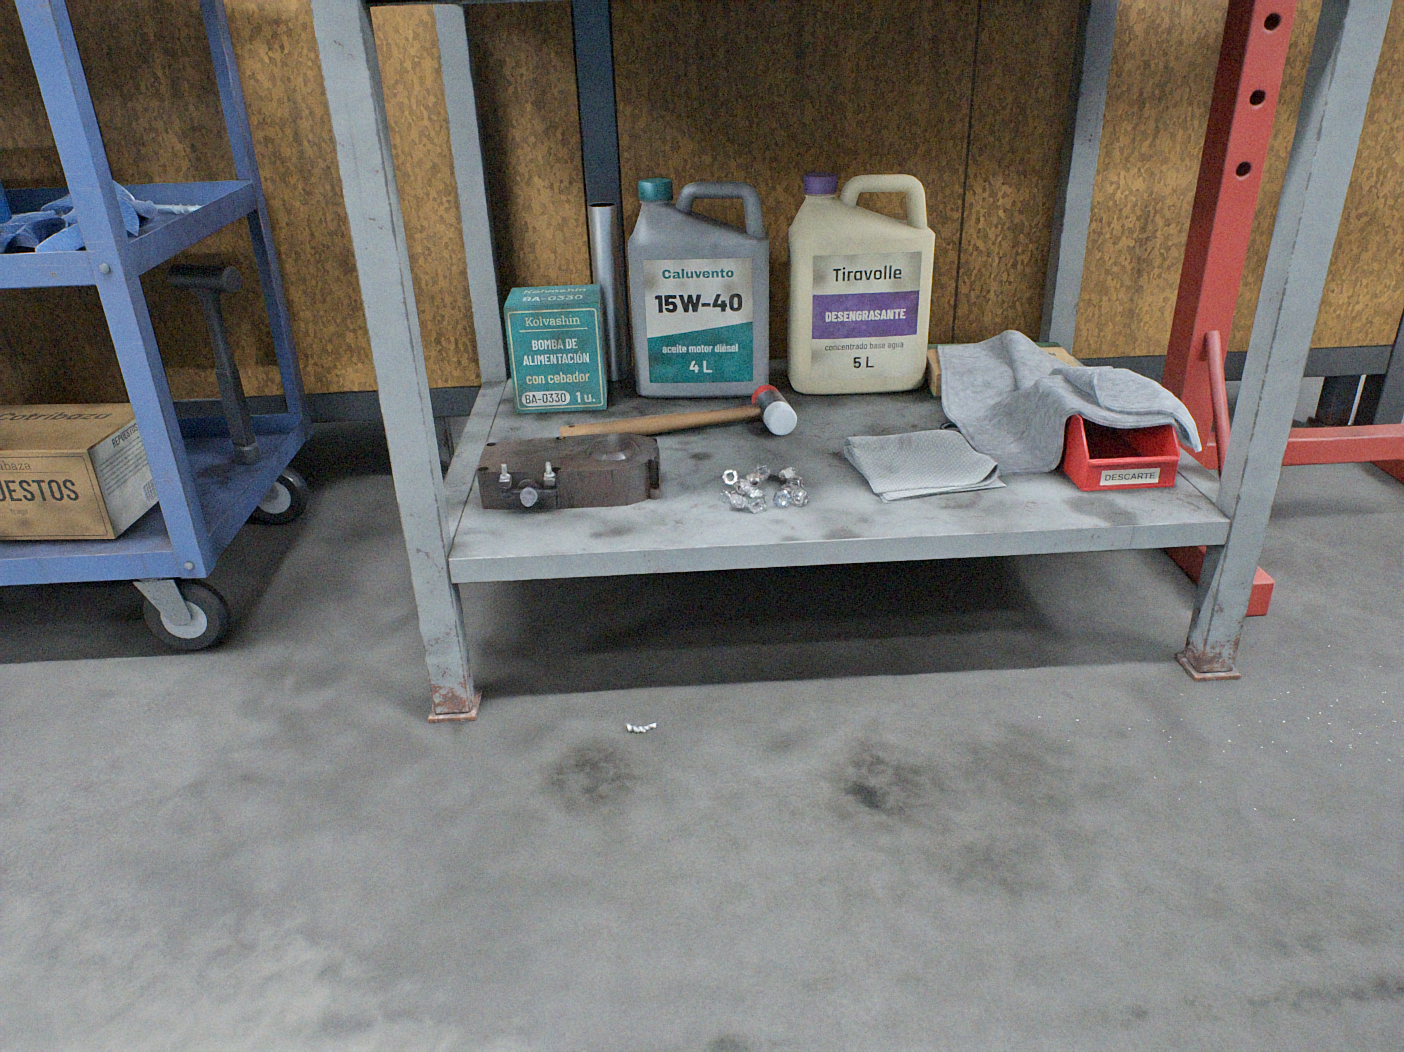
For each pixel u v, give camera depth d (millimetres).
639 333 1455
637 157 1519
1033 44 1476
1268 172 1570
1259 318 1044
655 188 1387
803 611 1357
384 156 914
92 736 1170
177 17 1411
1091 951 871
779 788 1059
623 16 1436
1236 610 1163
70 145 1009
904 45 1469
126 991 865
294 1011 843
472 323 1616
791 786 1061
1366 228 1615
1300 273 994
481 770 1098
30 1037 829
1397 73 1516
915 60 1478
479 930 910
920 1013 823
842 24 1453
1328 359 1711
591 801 1051
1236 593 1153
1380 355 1712
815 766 1087
